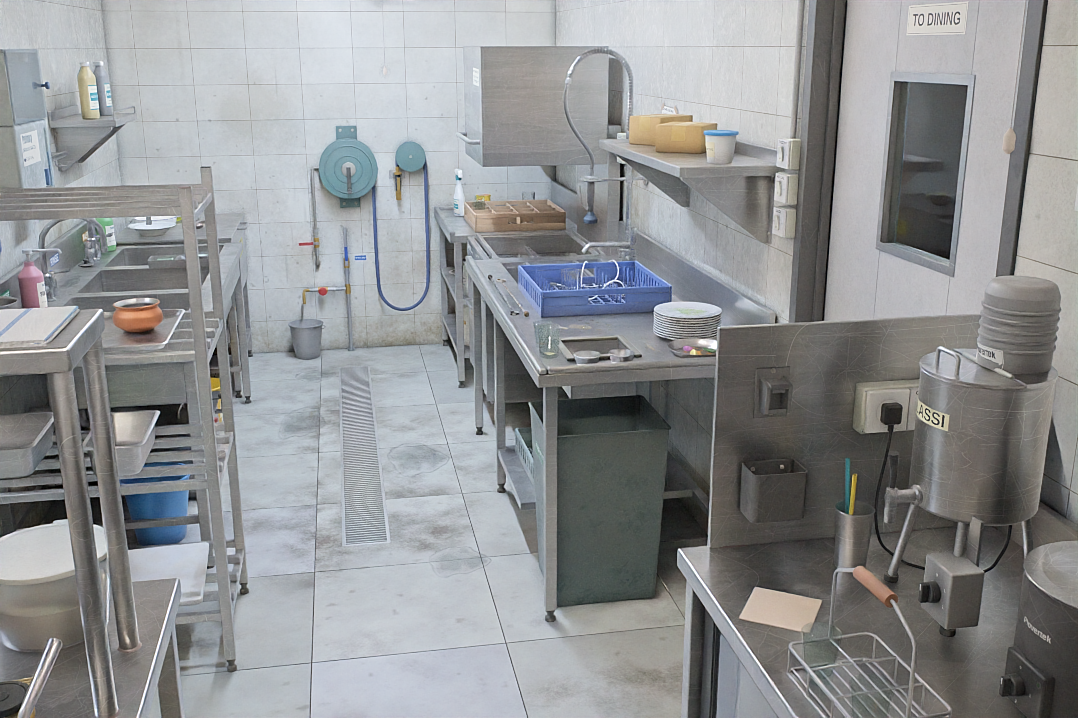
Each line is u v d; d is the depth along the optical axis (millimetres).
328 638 3399
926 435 1789
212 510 3062
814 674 1595
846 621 1842
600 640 3383
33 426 3303
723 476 2070
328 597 3653
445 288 6620
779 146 3112
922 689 1646
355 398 5729
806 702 1614
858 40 2882
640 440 3439
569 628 3454
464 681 3166
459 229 5826
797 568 2029
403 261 6589
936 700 1618
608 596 3604
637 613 3544
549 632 3430
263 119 6207
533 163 4927
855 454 2111
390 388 5893
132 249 5313
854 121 2930
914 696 1628
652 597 3643
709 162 3254
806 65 3006
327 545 4035
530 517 4270
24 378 4116
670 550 3987
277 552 3980
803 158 3059
